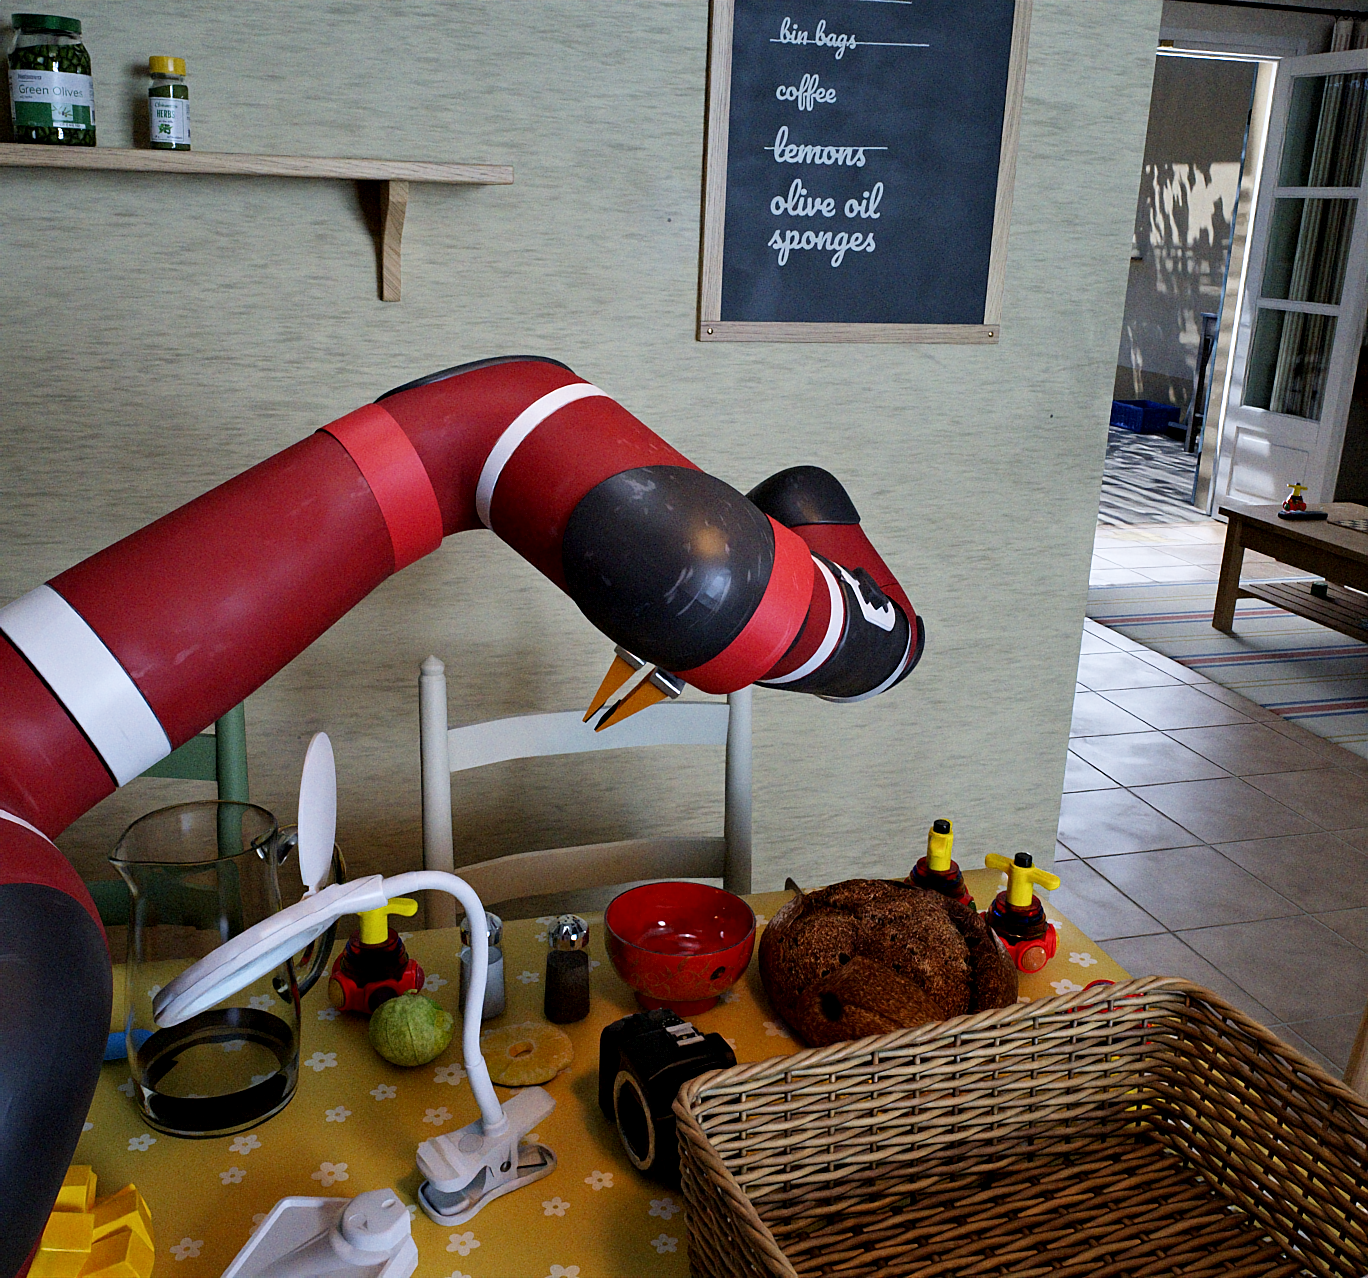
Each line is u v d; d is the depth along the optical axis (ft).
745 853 5.149
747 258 6.178
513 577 6.343
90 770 2.170
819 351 6.445
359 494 2.395
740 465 6.498
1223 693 13.852
